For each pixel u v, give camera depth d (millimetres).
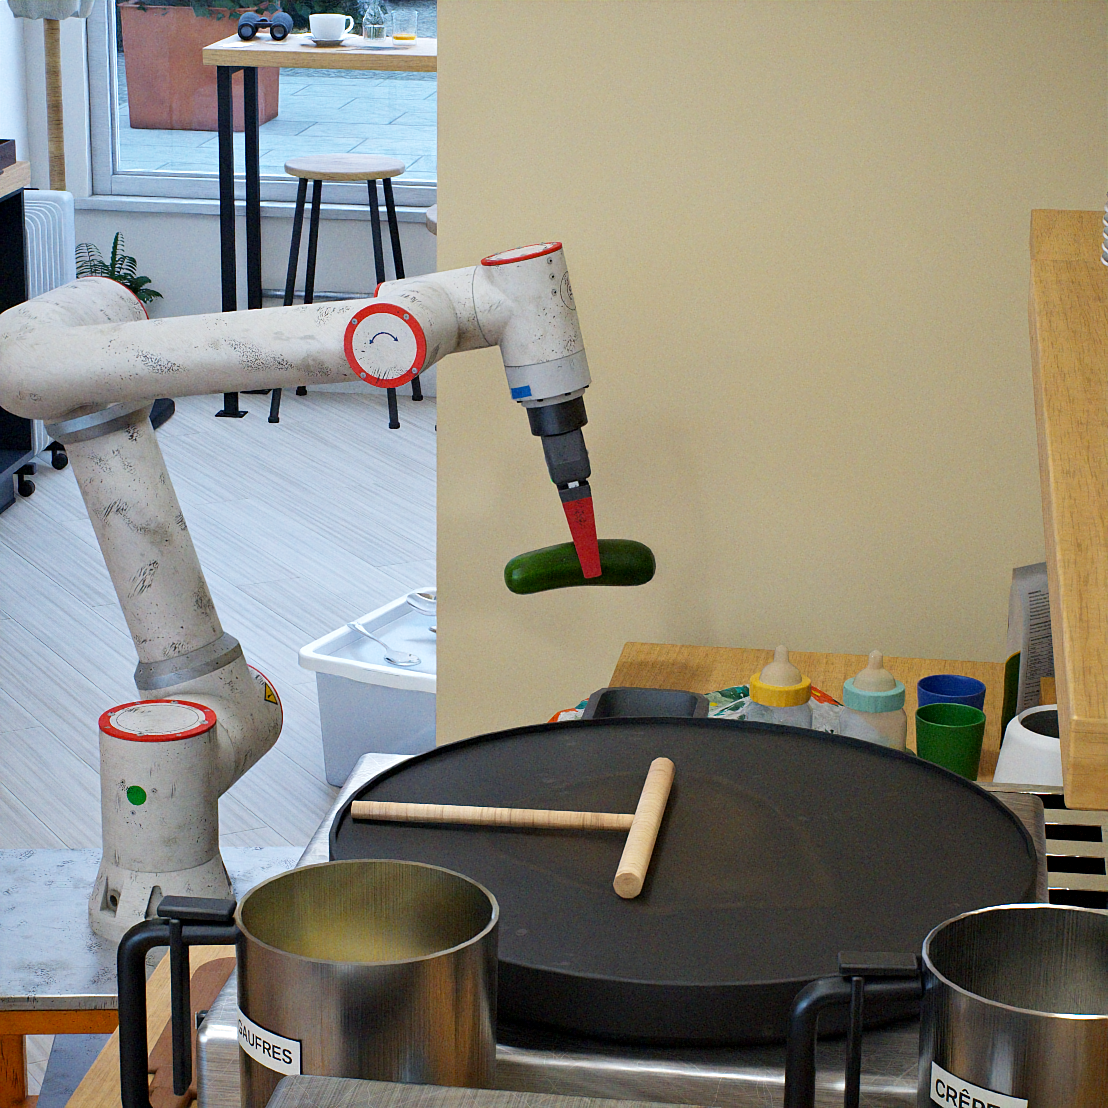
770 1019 1450
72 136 7270
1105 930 1356
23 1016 2739
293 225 6938
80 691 5096
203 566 5847
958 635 3271
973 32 3083
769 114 3138
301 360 2671
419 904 1406
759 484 3255
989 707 2963
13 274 6132
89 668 5218
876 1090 1430
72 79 7229
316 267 7274
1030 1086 1260
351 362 2651
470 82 3174
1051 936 1365
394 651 4634
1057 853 2076
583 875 1581
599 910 1536
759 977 1457
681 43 3130
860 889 1568
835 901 1551
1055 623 1053
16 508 6246
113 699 5058
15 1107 3120
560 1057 1452
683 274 3200
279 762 4766
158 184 7309
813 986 1311
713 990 1442
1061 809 2160
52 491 6385
